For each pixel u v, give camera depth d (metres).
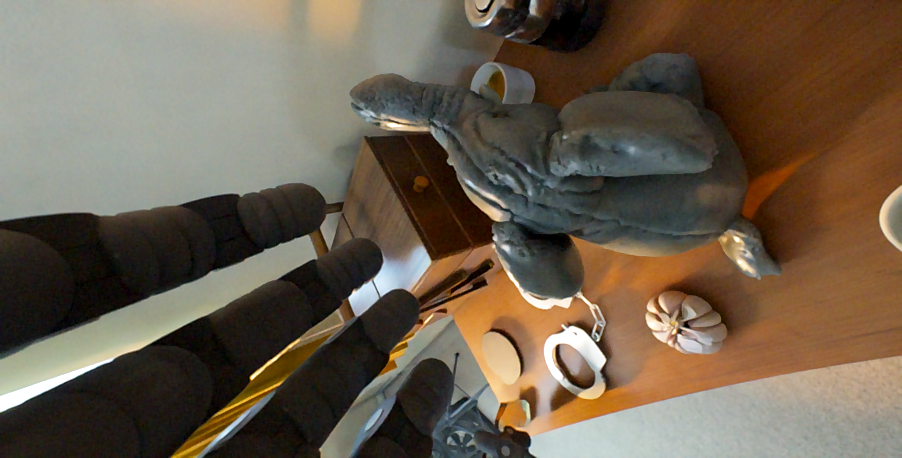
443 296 0.502
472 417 1.984
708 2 0.298
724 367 0.333
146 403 0.065
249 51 0.340
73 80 0.303
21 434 0.053
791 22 0.267
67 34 0.281
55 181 0.360
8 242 0.056
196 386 0.076
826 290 0.276
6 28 0.269
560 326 0.471
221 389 0.083
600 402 0.445
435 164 0.442
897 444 0.820
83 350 0.588
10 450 0.051
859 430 0.850
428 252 0.349
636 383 0.402
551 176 0.217
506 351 0.561
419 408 0.123
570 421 0.489
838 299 0.273
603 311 0.416
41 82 0.297
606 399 0.437
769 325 0.303
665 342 0.368
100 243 0.068
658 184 0.243
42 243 0.060
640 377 0.397
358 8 0.358
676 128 0.215
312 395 0.104
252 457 0.082
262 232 0.093
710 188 0.248
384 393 3.186
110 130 0.342
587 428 1.407
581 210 0.234
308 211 0.101
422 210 0.382
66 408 0.058
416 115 0.256
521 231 0.245
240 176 0.452
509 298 0.542
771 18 0.274
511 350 0.551
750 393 0.972
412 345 1.786
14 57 0.282
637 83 0.289
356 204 0.478
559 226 0.241
